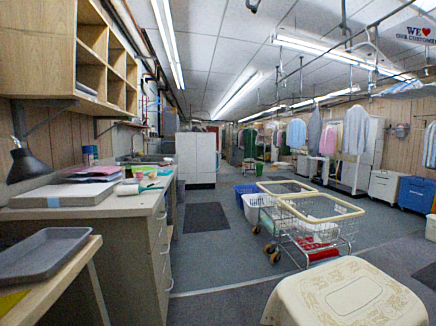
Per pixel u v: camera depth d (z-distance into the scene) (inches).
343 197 132.79
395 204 114.49
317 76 123.59
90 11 27.66
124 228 26.92
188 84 152.70
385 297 28.20
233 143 304.17
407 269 51.70
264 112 161.08
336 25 63.32
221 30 72.04
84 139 45.71
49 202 22.99
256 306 42.37
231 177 199.23
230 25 68.30
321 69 110.26
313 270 36.39
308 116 228.95
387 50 76.35
